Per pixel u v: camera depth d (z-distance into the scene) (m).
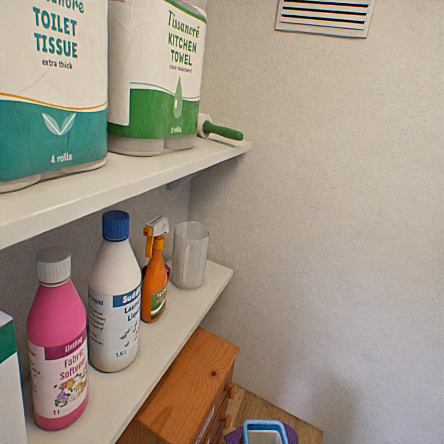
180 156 0.558
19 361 0.536
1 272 0.468
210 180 0.990
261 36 0.823
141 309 0.720
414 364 0.861
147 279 0.698
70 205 0.304
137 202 0.761
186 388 0.720
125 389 0.565
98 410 0.523
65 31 0.318
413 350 0.853
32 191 0.310
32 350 0.435
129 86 0.463
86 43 0.344
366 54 0.735
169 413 0.660
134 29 0.440
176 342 0.686
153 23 0.450
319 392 1.009
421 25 0.680
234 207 0.978
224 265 1.045
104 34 0.370
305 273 0.931
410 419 0.904
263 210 0.939
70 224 0.575
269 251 0.964
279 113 0.852
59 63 0.319
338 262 0.882
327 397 1.001
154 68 0.472
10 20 0.262
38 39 0.291
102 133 0.400
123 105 0.471
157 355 0.645
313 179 0.856
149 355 0.642
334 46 0.759
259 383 1.103
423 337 0.834
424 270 0.794
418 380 0.867
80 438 0.480
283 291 0.976
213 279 0.932
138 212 0.775
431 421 0.880
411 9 0.681
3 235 0.246
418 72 0.702
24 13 0.273
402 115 0.735
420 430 0.899
